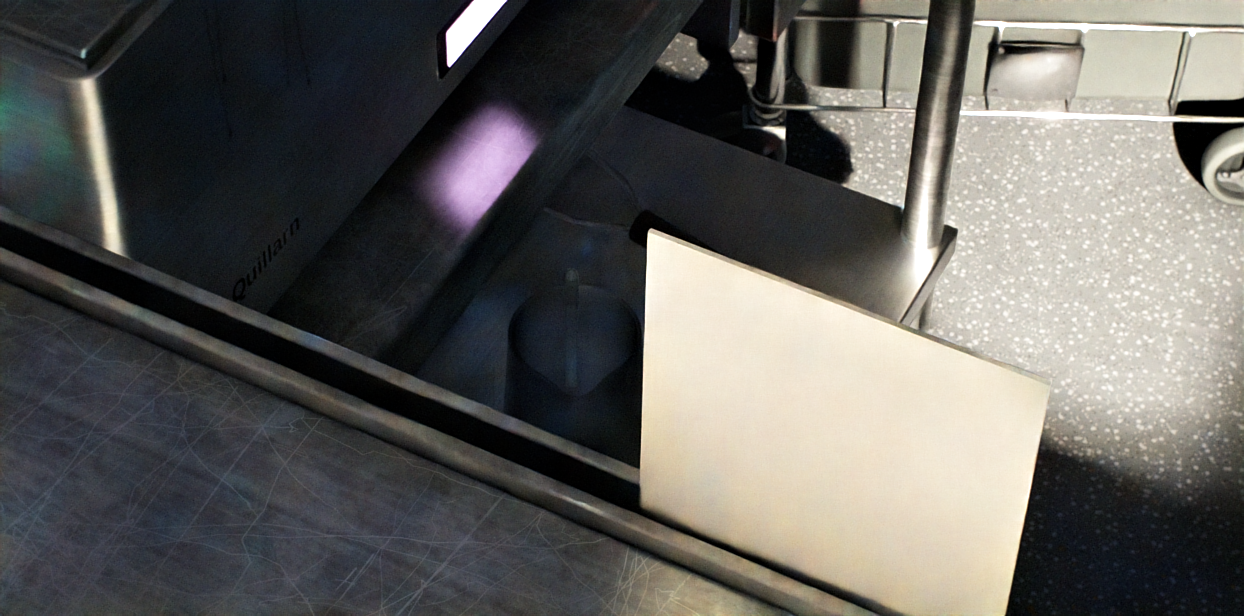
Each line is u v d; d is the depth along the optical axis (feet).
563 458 1.836
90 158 3.171
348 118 3.731
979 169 8.271
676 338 1.665
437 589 1.760
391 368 1.881
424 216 3.934
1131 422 7.585
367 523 1.796
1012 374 1.542
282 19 3.449
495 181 3.986
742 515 1.753
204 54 3.295
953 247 7.195
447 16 3.913
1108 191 8.215
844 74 7.876
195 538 1.785
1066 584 7.194
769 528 1.749
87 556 1.773
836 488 1.688
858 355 1.595
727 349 1.649
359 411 1.846
